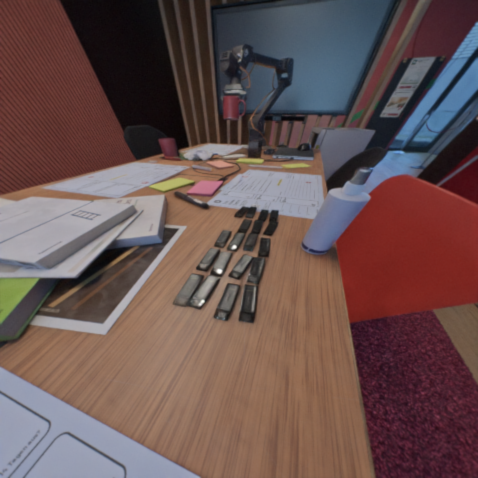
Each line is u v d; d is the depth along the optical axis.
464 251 0.262
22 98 1.050
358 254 0.485
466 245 0.264
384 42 1.380
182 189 0.523
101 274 0.243
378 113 3.105
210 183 0.543
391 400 0.603
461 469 0.486
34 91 1.083
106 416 0.130
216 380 0.148
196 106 2.146
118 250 0.285
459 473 0.480
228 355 0.164
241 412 0.132
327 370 0.155
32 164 1.168
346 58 1.486
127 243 0.286
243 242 0.309
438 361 0.699
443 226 0.308
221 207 0.424
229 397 0.139
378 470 0.484
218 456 0.115
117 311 0.198
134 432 0.124
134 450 0.117
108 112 1.505
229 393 0.141
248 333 0.180
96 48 1.302
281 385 0.146
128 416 0.130
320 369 0.155
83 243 0.249
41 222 0.272
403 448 0.515
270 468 0.112
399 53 1.403
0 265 0.219
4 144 1.039
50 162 1.250
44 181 1.250
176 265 0.260
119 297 0.213
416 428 0.550
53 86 1.155
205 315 0.196
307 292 0.223
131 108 1.682
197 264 0.262
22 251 0.214
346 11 1.307
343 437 0.123
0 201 0.440
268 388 0.144
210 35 1.605
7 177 1.083
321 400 0.138
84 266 0.217
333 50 1.471
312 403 0.137
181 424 0.127
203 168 0.697
